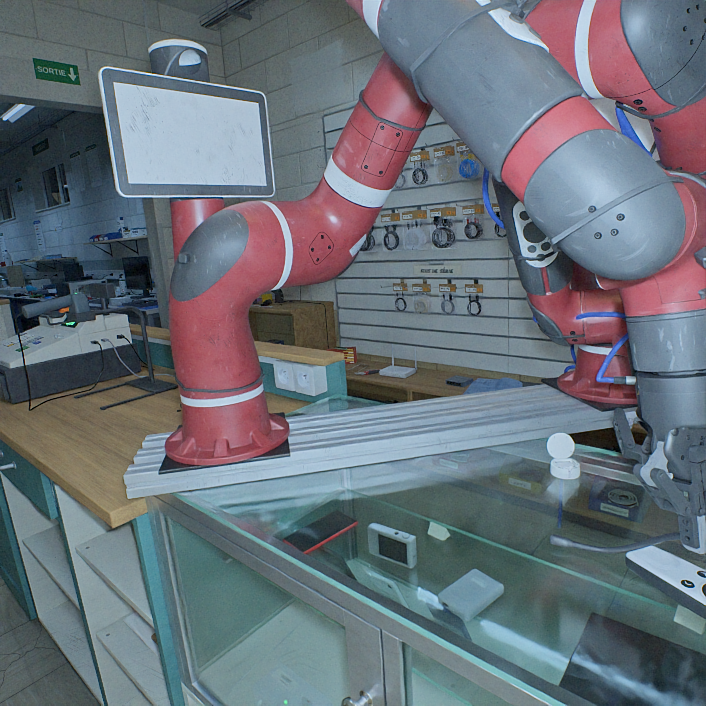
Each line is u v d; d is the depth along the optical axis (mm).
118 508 835
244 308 748
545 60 359
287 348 1314
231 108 755
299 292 3576
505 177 389
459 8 380
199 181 733
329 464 809
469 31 374
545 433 873
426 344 2918
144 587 1055
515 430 868
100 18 2927
